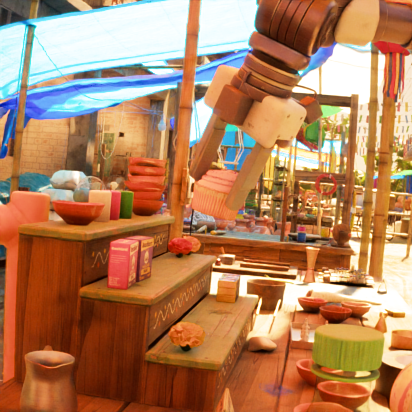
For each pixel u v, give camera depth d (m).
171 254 1.299
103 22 4.117
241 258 3.859
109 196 1.019
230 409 0.742
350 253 3.729
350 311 1.445
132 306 0.820
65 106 6.723
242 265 2.225
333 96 4.371
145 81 5.508
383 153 2.517
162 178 1.273
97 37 4.402
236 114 0.673
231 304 1.204
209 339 0.914
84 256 0.839
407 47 0.747
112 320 0.825
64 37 4.323
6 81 5.177
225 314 1.105
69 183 4.688
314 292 1.673
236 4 4.006
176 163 2.518
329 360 0.259
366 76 7.066
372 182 3.688
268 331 1.327
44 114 6.546
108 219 1.023
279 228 5.953
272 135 0.670
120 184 11.922
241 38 4.829
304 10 0.631
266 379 0.981
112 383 0.828
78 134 8.767
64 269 0.834
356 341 0.255
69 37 4.329
